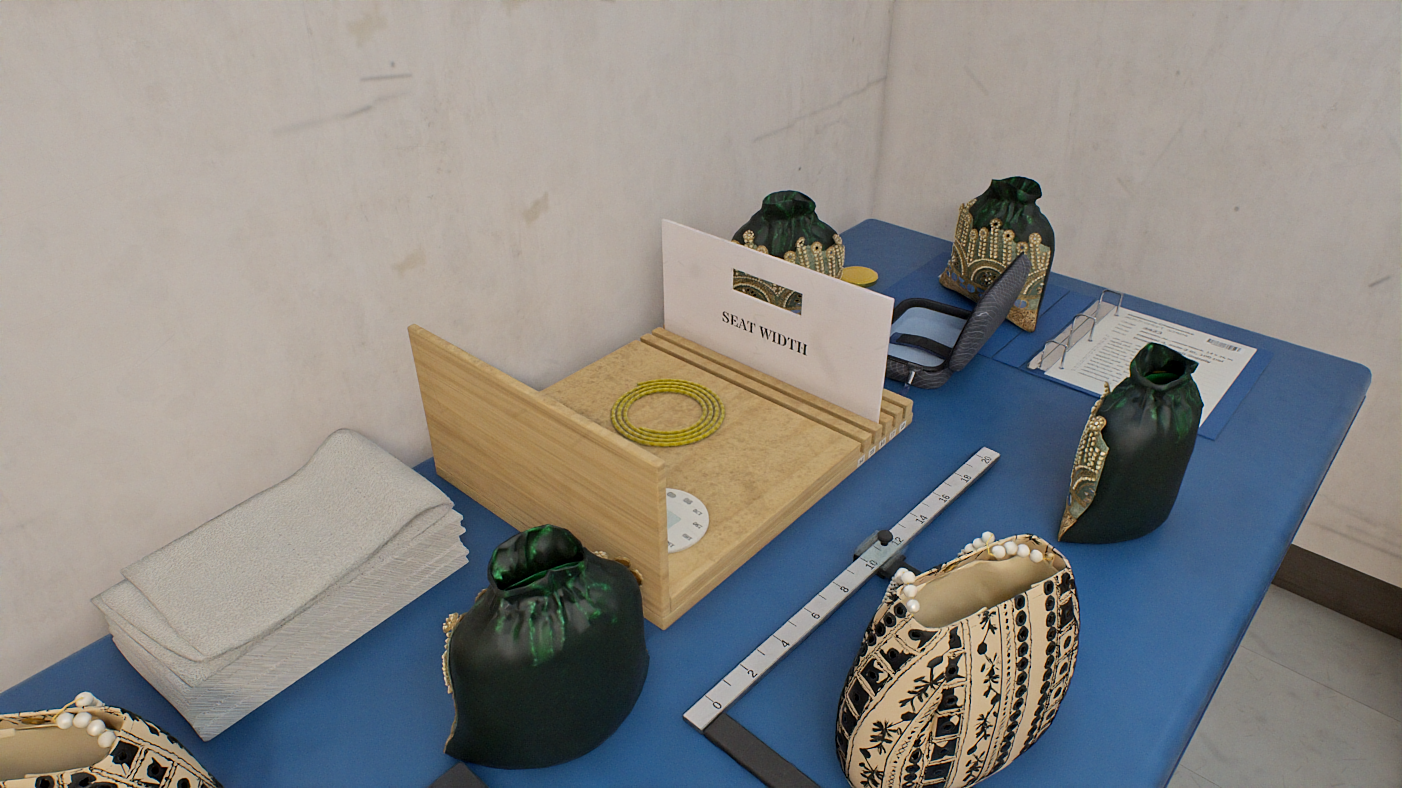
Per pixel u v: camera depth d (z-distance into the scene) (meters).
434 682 0.912
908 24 1.714
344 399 1.123
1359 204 1.363
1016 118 1.653
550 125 1.208
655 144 1.371
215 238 0.936
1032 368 1.366
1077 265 1.692
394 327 1.140
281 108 0.938
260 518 0.974
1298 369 1.377
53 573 0.937
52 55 0.778
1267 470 1.178
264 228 0.970
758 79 1.496
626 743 0.852
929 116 1.764
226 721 0.860
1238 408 1.294
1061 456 1.206
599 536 0.970
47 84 0.783
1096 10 1.490
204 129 0.890
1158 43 1.451
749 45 1.449
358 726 0.870
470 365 1.001
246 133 0.921
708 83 1.409
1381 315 1.404
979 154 1.729
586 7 1.182
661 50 1.309
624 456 0.873
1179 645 0.942
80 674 0.924
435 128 1.081
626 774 0.826
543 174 1.230
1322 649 1.570
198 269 0.935
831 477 1.138
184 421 0.982
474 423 1.053
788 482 1.103
